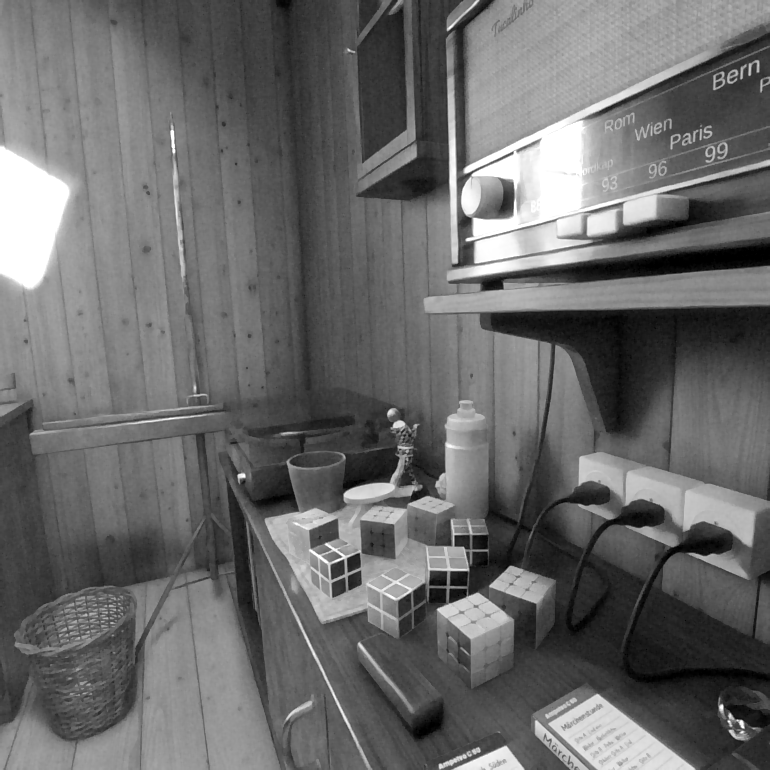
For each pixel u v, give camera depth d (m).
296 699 0.695
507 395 0.849
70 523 1.684
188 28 1.655
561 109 0.392
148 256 1.692
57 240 1.570
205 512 1.554
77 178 1.572
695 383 0.542
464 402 0.806
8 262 1.520
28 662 1.065
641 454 0.616
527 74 0.422
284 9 1.782
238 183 1.790
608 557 0.680
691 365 0.545
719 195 0.290
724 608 0.534
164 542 1.828
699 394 0.539
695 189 0.303
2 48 1.444
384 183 0.936
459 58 0.500
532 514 0.819
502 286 0.521
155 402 1.758
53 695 1.076
